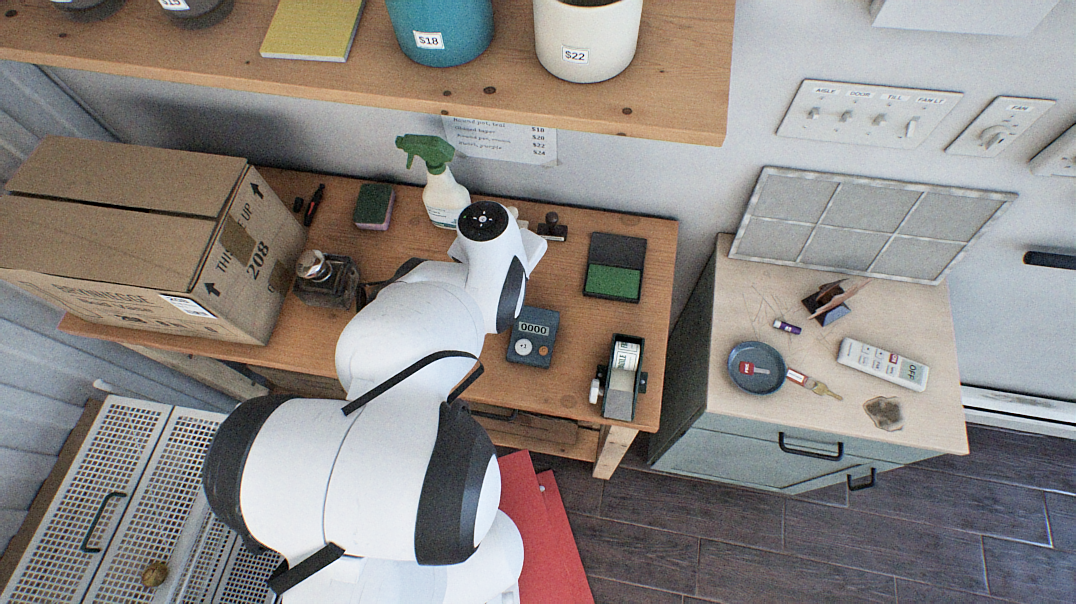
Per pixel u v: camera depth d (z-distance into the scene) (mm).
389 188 1179
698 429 1206
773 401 1040
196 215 910
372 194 1175
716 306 1121
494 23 675
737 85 840
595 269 1104
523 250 866
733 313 1113
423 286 523
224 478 396
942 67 758
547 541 1017
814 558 1707
